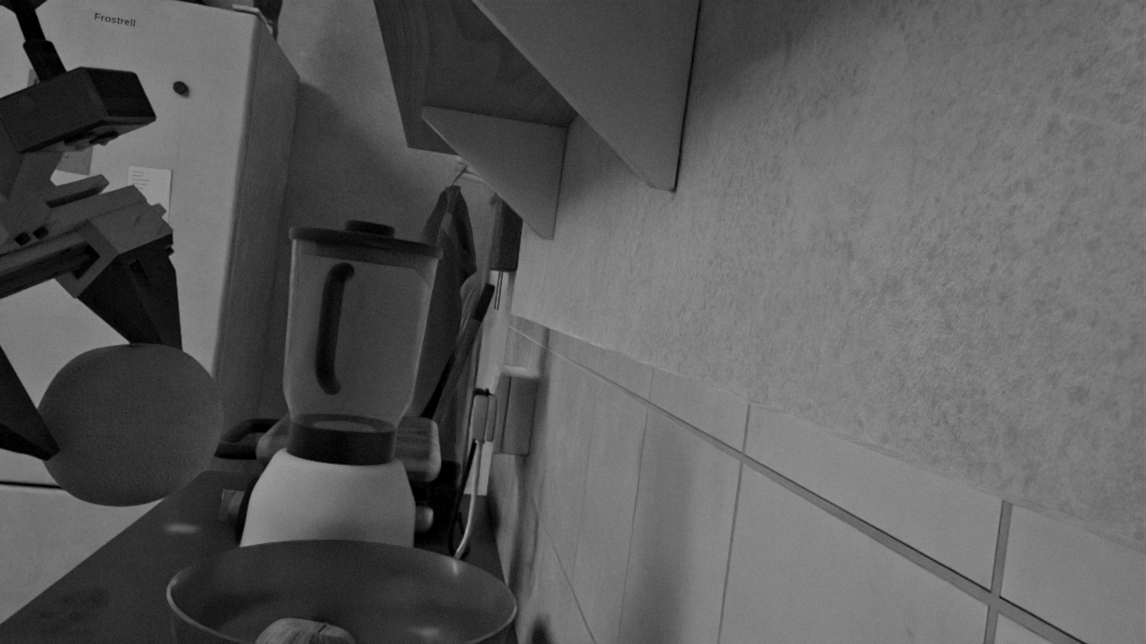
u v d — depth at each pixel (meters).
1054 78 0.197
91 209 0.439
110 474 0.387
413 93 0.981
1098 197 0.179
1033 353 0.191
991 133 0.217
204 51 2.081
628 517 0.491
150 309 0.449
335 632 0.653
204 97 2.085
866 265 0.270
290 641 0.614
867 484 0.237
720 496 0.348
